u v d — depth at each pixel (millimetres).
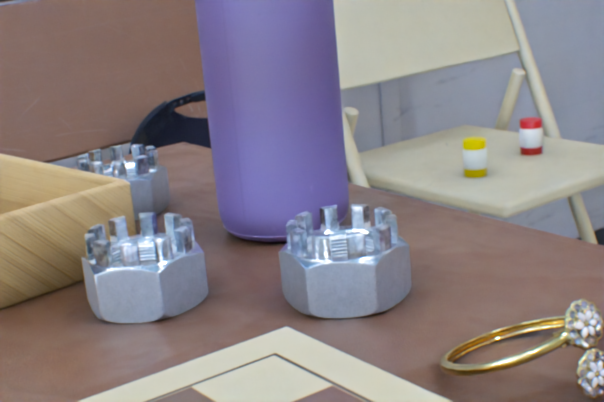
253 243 514
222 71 489
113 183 489
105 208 484
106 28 1316
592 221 2416
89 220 479
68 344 410
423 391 317
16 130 1213
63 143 1244
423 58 1619
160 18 1368
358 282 406
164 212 582
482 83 2112
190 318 425
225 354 357
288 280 426
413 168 1566
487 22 1709
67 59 1274
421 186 1473
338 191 511
